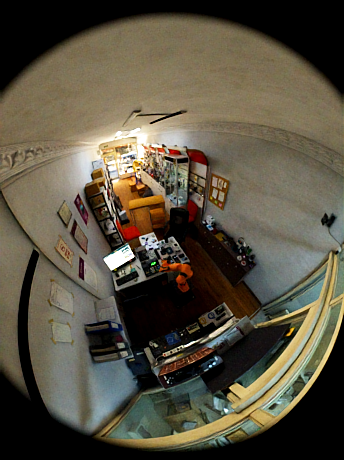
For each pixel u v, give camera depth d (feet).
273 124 2.146
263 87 0.544
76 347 1.625
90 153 11.417
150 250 8.295
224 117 3.360
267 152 3.749
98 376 1.402
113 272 6.981
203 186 9.340
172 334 4.545
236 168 5.874
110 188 15.919
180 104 2.214
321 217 2.387
